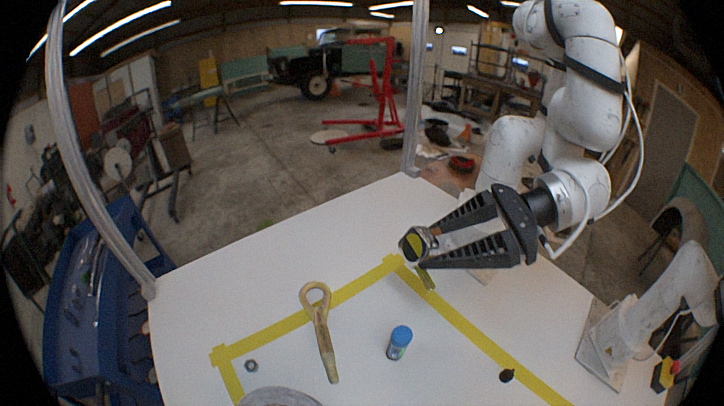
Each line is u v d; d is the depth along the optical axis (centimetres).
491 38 500.9
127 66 253.8
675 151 97.6
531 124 30.2
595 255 137.6
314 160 255.2
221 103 604.6
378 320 34.6
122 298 35.7
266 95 623.1
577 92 16.4
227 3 442.1
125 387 15.6
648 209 166.7
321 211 56.4
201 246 146.6
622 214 184.1
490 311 34.7
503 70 576.1
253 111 462.7
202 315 31.6
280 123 372.3
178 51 435.7
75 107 91.2
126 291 39.5
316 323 32.0
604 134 15.0
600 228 165.2
